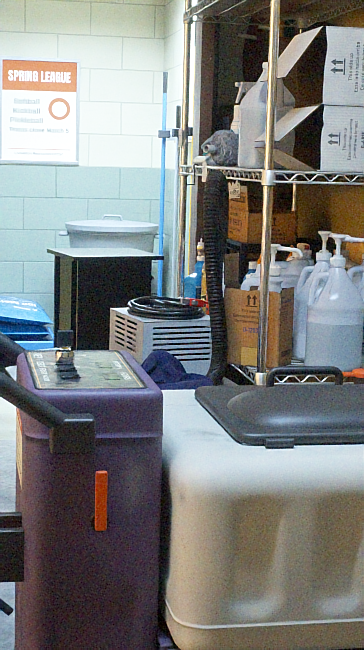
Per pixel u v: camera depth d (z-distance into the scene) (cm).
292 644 158.3
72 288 489.0
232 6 385.1
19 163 725.5
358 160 302.3
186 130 412.0
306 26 414.1
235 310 315.8
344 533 157.8
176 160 607.1
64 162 729.1
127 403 158.3
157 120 737.4
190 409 184.8
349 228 381.3
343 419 167.3
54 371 170.6
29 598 161.3
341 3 372.2
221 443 163.4
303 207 432.6
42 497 158.3
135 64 729.7
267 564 156.4
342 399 173.0
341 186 389.3
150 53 730.4
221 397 185.9
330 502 156.3
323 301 305.8
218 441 164.5
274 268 313.0
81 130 729.6
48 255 737.3
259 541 155.7
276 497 154.7
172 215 701.5
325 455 158.7
